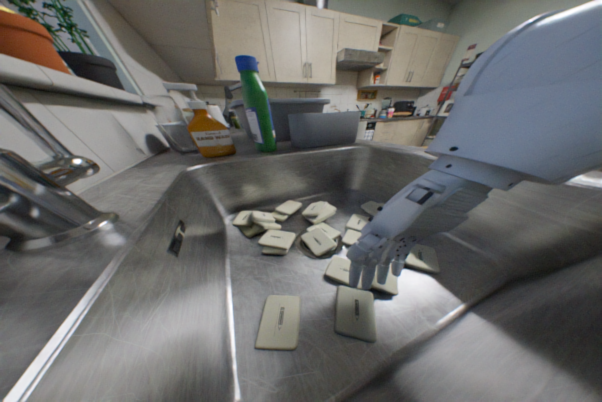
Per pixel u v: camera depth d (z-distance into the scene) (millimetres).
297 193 423
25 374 52
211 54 970
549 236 186
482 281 209
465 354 102
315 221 313
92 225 117
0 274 88
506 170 97
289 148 421
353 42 1828
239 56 273
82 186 201
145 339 89
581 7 77
